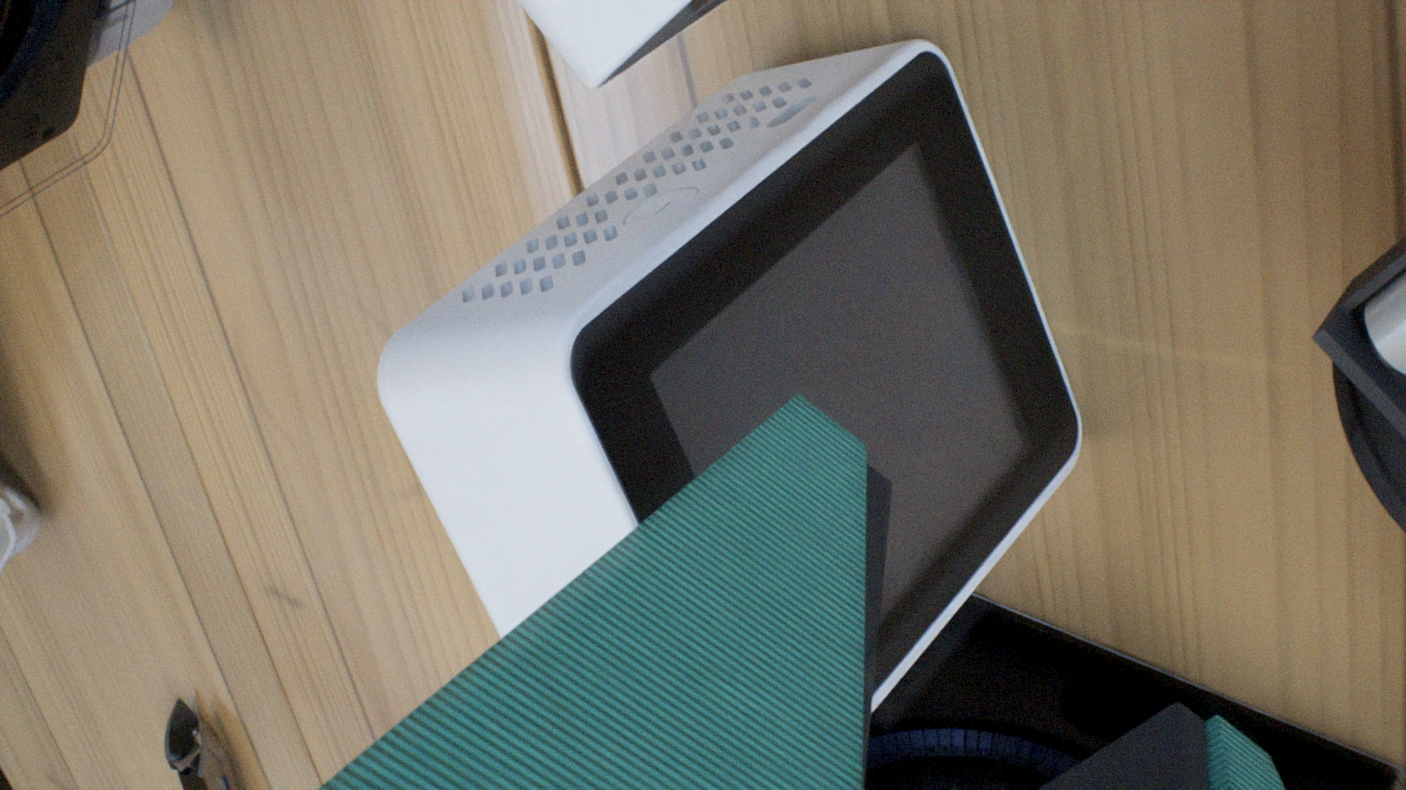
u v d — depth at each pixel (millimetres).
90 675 572
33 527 522
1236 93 260
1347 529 286
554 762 52
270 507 459
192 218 415
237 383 439
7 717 631
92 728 593
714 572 63
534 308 235
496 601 256
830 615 66
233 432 451
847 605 67
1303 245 266
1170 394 293
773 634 63
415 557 434
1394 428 224
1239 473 293
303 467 441
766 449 70
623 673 56
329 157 378
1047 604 331
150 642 536
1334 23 246
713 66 310
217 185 404
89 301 459
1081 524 317
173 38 386
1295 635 303
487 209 359
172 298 436
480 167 354
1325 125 254
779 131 261
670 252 239
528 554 247
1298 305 271
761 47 303
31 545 549
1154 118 269
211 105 391
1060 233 289
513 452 237
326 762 512
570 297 233
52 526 534
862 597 68
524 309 236
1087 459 309
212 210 410
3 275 477
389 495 427
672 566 61
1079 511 316
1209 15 256
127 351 460
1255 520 296
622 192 265
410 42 347
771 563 65
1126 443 303
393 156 367
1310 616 299
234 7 370
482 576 255
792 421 73
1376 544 285
